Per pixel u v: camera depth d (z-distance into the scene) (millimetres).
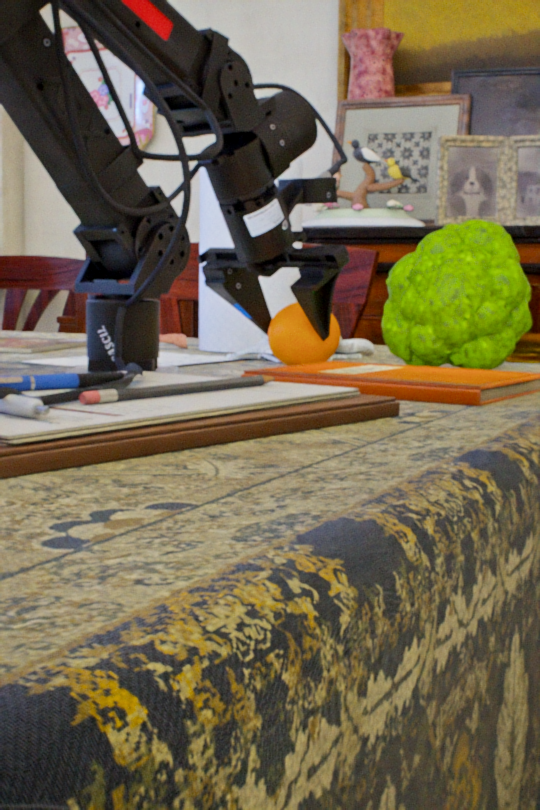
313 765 305
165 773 233
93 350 915
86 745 216
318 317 1045
